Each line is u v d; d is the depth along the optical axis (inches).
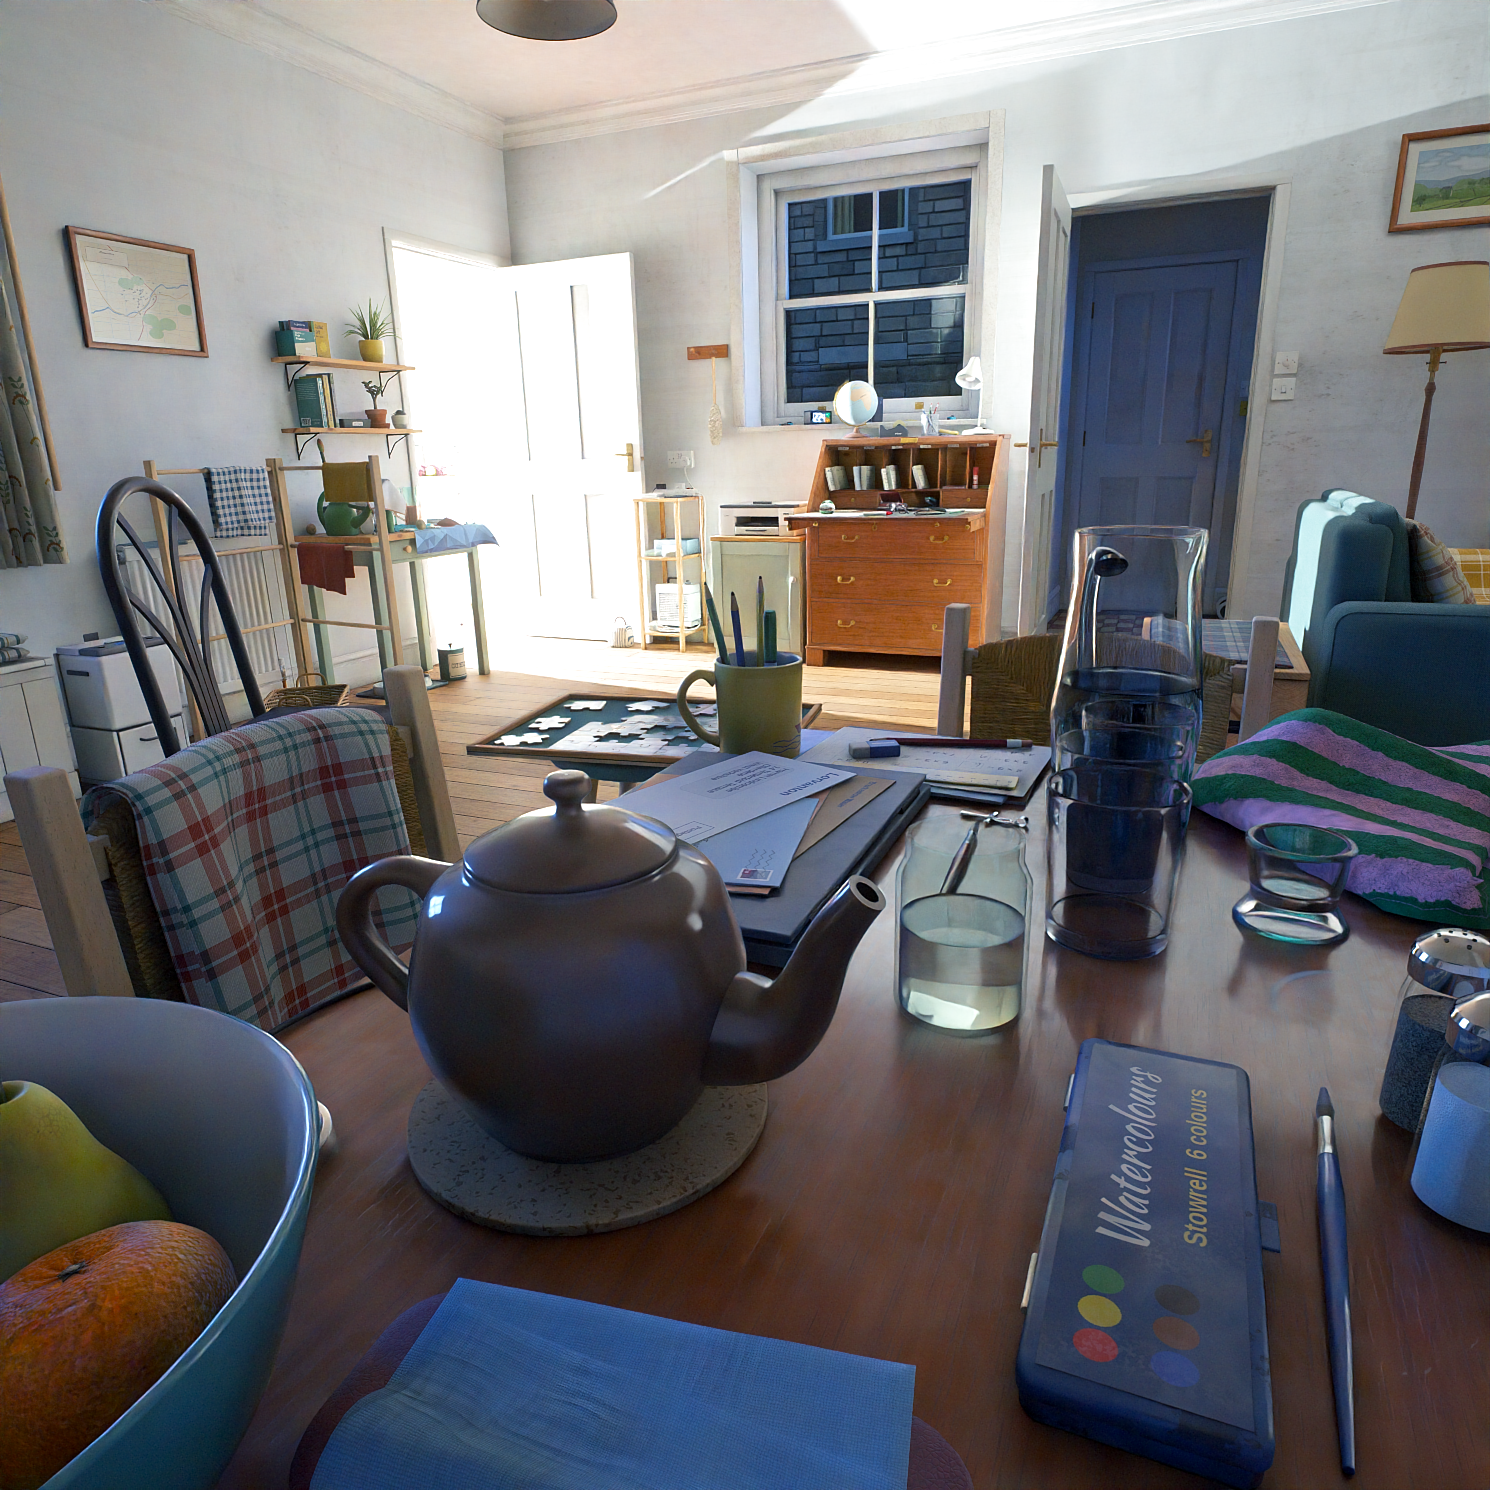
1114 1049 17.70
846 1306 13.39
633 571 219.02
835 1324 13.12
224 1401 8.93
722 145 193.95
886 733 39.24
